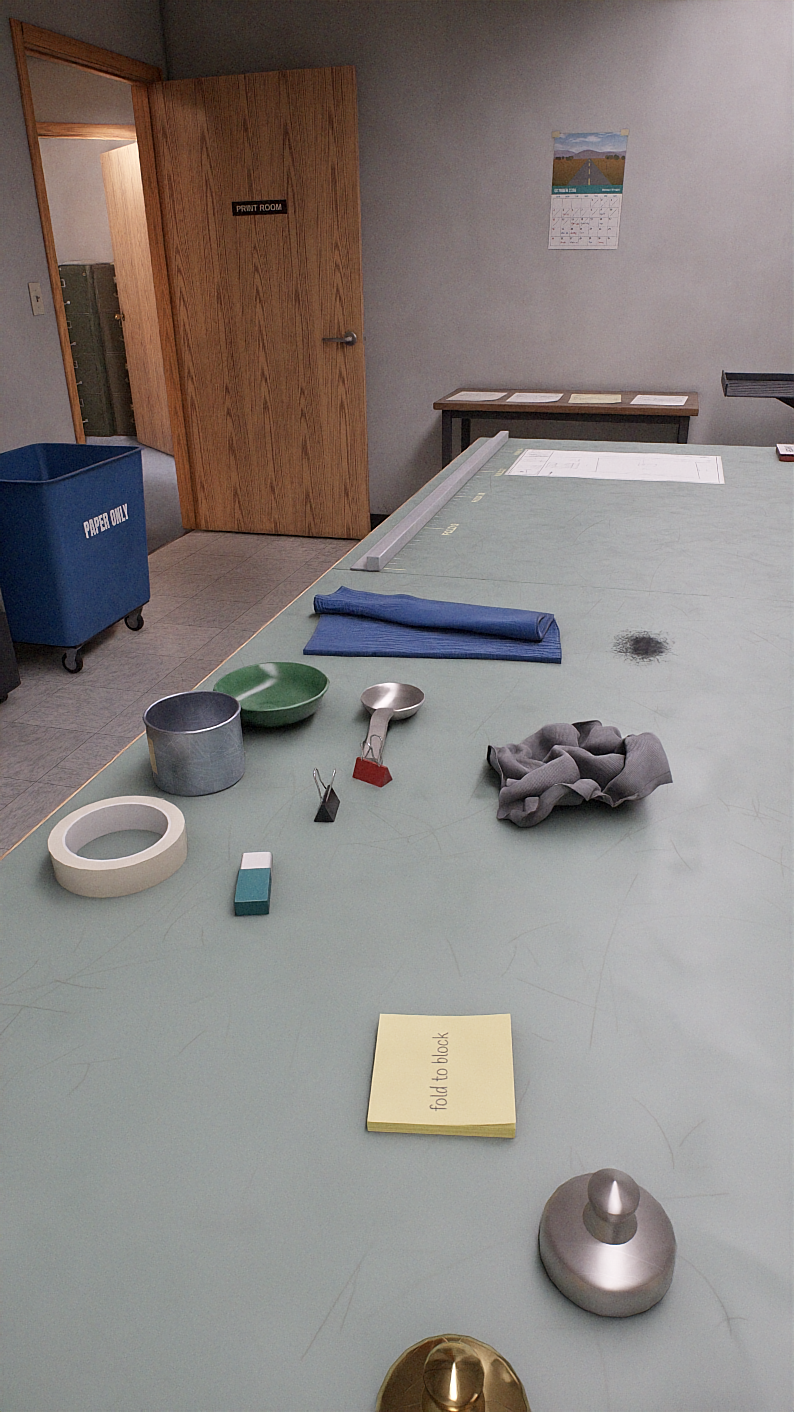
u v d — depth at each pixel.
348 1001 0.561
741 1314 0.389
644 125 3.762
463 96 3.897
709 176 3.775
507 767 0.772
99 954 0.604
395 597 1.201
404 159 4.065
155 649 3.461
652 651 1.041
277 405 4.536
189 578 4.227
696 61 3.621
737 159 3.723
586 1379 0.368
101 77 5.511
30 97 3.334
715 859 0.684
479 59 3.823
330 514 4.705
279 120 3.981
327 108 3.909
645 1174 0.451
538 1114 0.484
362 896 0.654
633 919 0.625
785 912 0.628
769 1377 0.366
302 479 4.666
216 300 4.397
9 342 3.391
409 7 3.811
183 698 0.822
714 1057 0.516
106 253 7.842
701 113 3.690
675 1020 0.542
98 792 0.789
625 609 1.167
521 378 4.326
